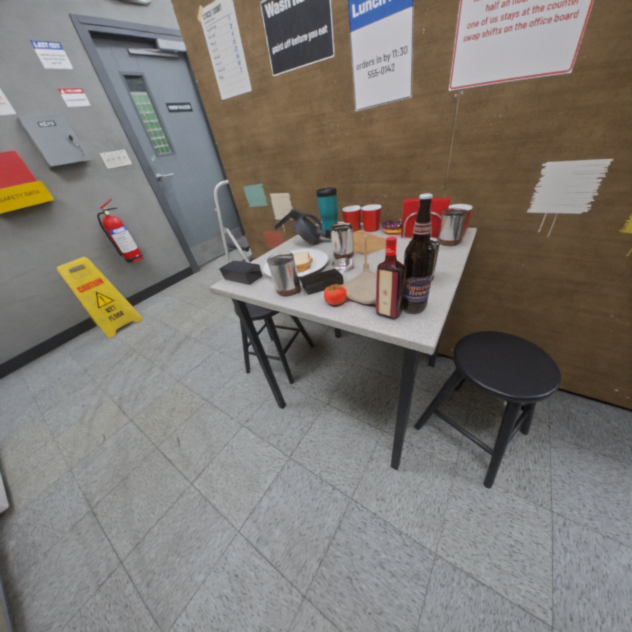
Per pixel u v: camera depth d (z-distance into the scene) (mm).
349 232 758
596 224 721
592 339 905
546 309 935
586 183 683
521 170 745
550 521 763
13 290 1722
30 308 1819
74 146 1736
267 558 795
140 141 2172
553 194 736
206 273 2811
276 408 1254
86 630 703
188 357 1669
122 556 844
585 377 999
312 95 937
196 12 970
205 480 1019
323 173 1105
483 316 1093
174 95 2286
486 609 642
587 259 781
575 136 642
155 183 2294
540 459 906
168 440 1190
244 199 1466
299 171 1163
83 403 1461
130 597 755
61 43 1583
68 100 1693
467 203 876
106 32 1744
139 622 708
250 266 767
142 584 778
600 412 1005
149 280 2479
